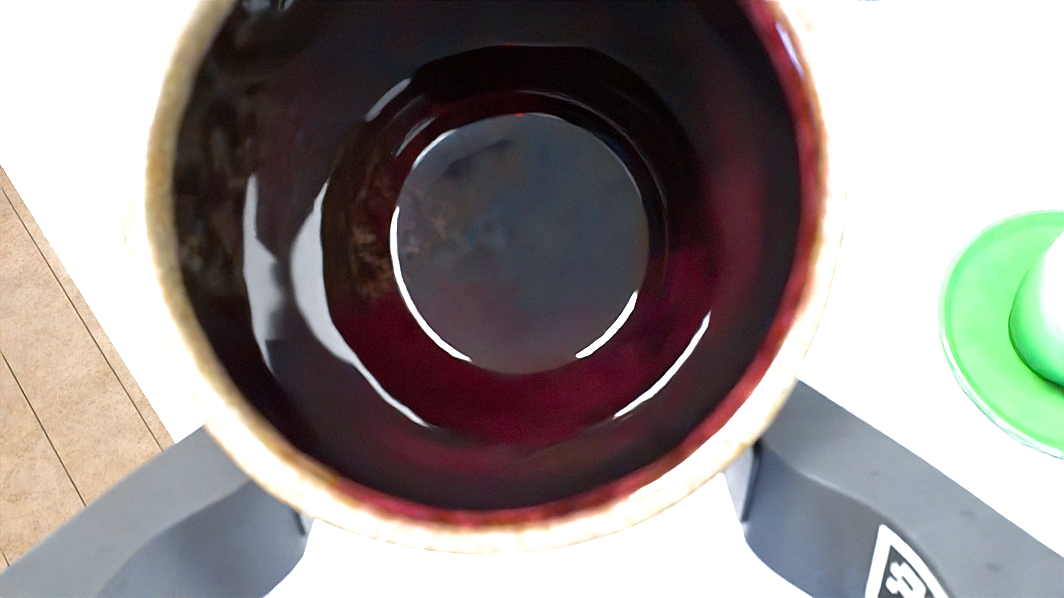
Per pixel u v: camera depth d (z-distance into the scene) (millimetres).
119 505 90
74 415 1332
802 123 78
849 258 420
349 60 115
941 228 419
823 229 76
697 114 116
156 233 80
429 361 162
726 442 77
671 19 99
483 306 165
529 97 160
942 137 439
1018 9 463
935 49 460
